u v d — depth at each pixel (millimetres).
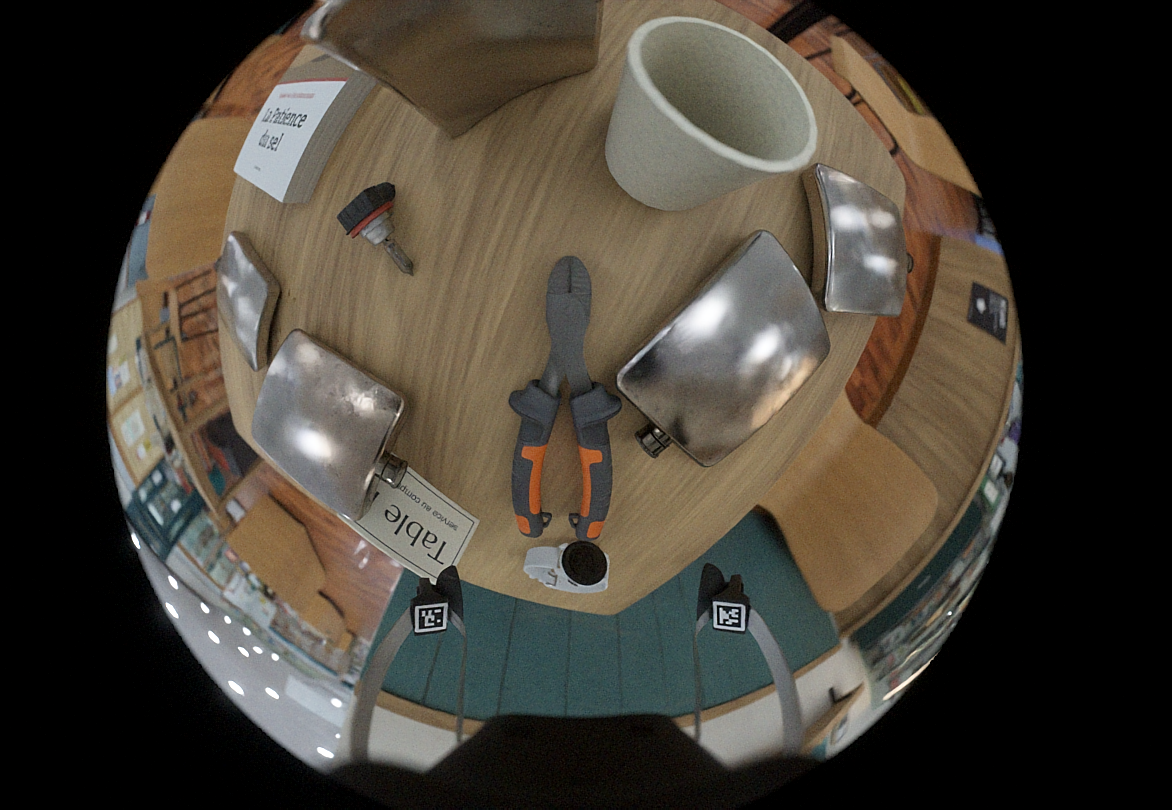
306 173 97
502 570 262
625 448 186
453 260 141
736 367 131
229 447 747
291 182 90
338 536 1639
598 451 162
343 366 152
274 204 113
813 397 164
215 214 186
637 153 76
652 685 341
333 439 140
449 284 147
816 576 388
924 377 608
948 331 424
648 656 411
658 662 399
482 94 82
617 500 207
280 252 132
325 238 132
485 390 173
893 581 391
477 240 137
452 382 172
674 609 554
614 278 143
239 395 196
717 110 73
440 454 197
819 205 95
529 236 135
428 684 229
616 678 348
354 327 159
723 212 122
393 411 158
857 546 330
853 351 145
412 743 112
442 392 175
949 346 421
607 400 154
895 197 79
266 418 125
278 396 130
